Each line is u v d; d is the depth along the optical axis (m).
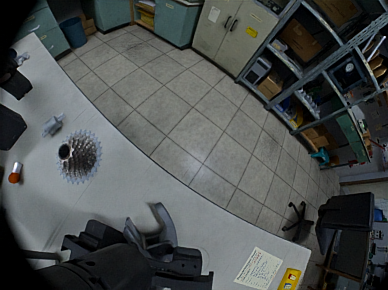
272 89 1.341
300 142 1.689
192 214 0.215
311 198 1.422
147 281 0.055
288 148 1.514
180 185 0.227
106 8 0.763
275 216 1.106
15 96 0.100
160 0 0.838
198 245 0.196
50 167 0.130
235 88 1.484
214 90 1.339
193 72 1.321
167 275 0.074
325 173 1.793
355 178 1.674
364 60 0.511
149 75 1.099
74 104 0.182
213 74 1.428
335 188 1.845
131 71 1.036
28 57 0.128
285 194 1.249
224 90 1.398
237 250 0.216
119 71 0.985
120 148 0.204
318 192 1.536
